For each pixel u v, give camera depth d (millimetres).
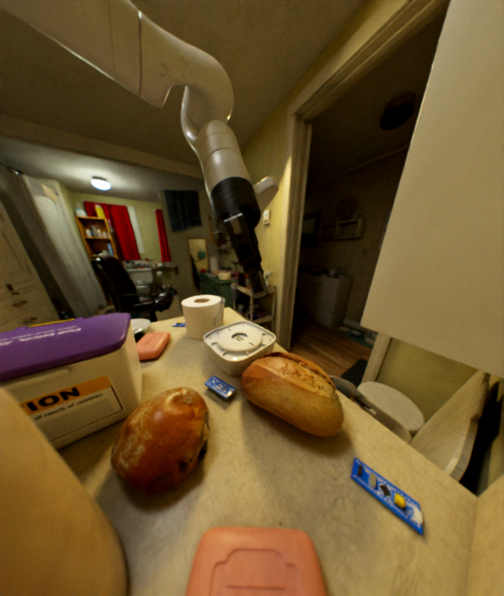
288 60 878
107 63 184
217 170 215
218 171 214
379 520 136
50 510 66
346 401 243
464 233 165
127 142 1548
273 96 1083
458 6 145
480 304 165
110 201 3163
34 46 819
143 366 316
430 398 731
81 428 187
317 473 165
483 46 139
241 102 1127
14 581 53
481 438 274
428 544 125
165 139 1505
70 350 165
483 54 139
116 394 196
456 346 184
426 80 980
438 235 180
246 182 221
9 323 1219
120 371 193
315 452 182
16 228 2330
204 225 2544
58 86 1019
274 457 178
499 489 127
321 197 2401
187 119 253
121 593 99
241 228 183
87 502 95
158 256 3881
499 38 132
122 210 3244
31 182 1868
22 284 1407
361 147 1618
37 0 151
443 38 154
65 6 153
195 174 2010
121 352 190
